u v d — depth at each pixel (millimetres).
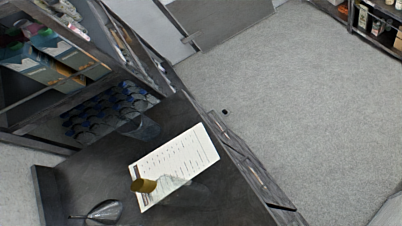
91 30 1062
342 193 1533
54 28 693
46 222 695
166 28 1977
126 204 768
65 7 1037
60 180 820
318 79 2084
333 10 2434
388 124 1810
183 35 2071
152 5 1798
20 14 1150
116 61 883
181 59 2255
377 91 1991
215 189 787
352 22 2251
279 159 1676
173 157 853
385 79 2063
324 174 1606
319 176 1599
